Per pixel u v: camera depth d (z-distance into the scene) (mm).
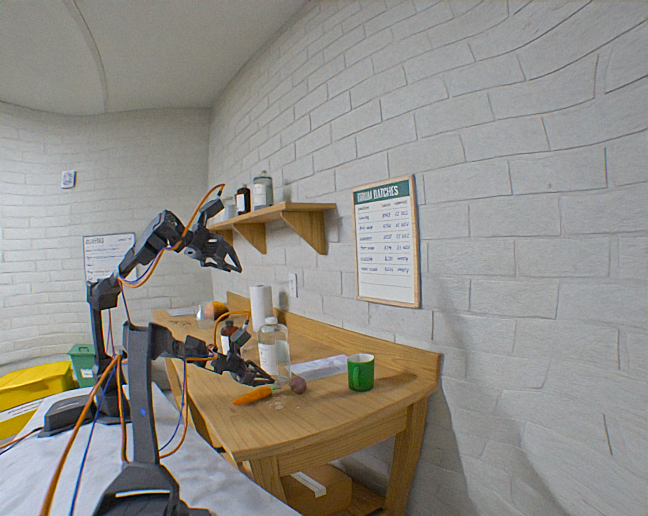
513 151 684
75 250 2248
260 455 615
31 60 1522
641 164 426
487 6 618
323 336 1435
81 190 2266
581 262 526
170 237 656
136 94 2209
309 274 1542
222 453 1481
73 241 2233
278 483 659
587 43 475
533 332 658
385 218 1095
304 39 1463
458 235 870
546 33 524
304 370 1123
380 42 1022
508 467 640
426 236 968
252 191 2062
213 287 3013
